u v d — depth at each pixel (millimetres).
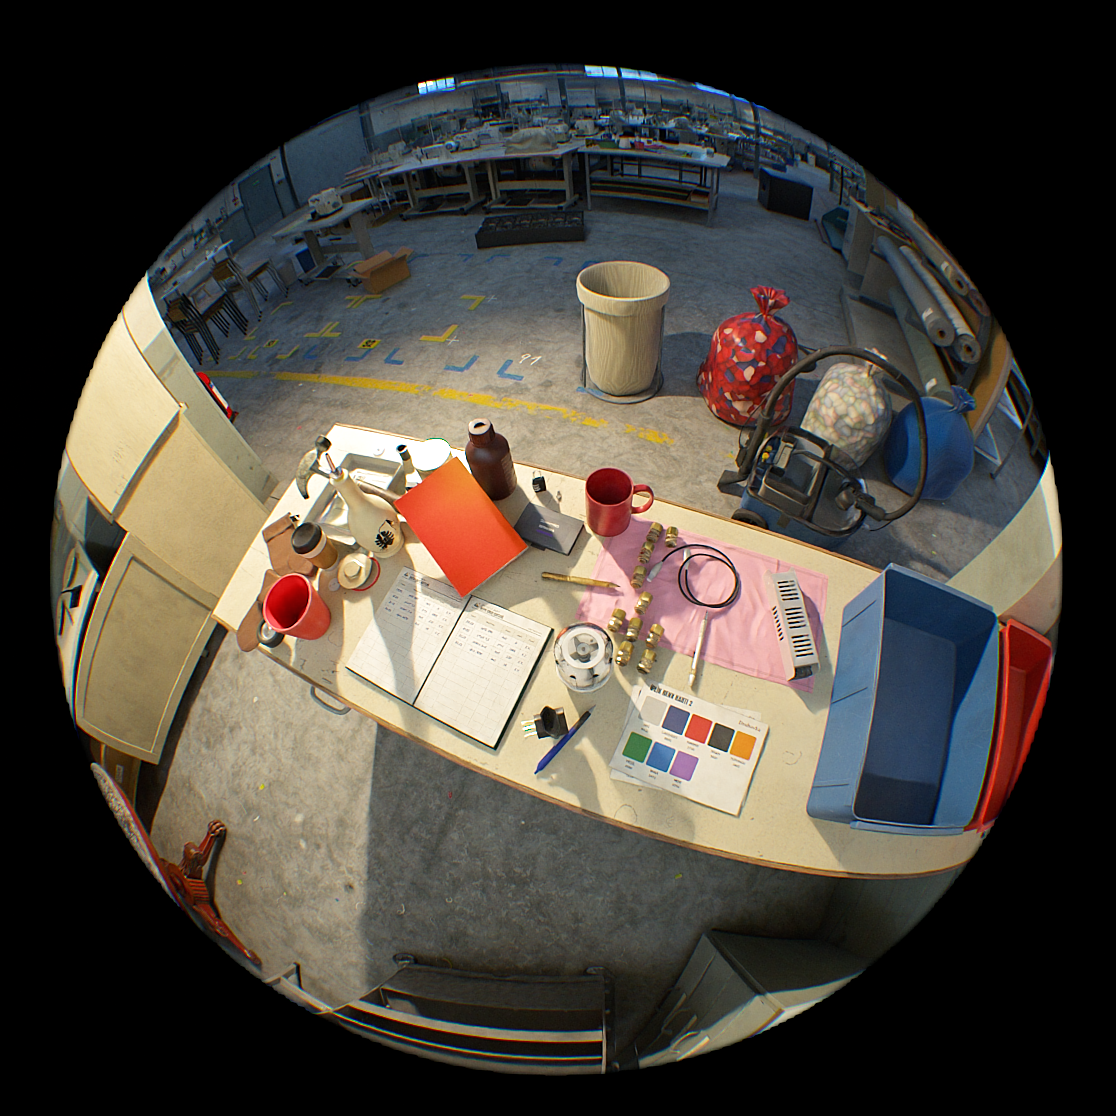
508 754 641
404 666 707
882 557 1703
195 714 1612
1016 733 496
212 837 1270
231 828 1364
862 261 2853
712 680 665
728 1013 562
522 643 711
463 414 2273
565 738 637
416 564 804
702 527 791
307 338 2935
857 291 2615
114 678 1119
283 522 876
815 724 613
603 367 2076
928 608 590
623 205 3743
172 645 1451
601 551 784
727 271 2896
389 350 2657
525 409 2247
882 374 2107
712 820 568
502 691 677
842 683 598
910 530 1750
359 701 693
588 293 1722
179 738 1554
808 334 2469
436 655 712
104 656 1058
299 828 1382
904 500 1829
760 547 763
